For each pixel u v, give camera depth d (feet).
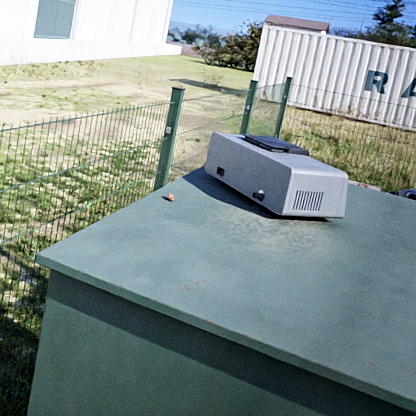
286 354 2.805
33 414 3.741
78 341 3.525
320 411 2.832
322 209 4.956
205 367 3.124
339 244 4.552
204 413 3.145
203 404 3.144
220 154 5.839
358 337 3.044
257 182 5.217
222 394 3.085
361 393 2.729
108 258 3.603
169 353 3.226
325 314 3.266
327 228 4.933
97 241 3.853
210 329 2.994
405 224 5.441
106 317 3.414
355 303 3.475
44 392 3.683
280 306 3.287
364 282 3.833
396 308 3.487
